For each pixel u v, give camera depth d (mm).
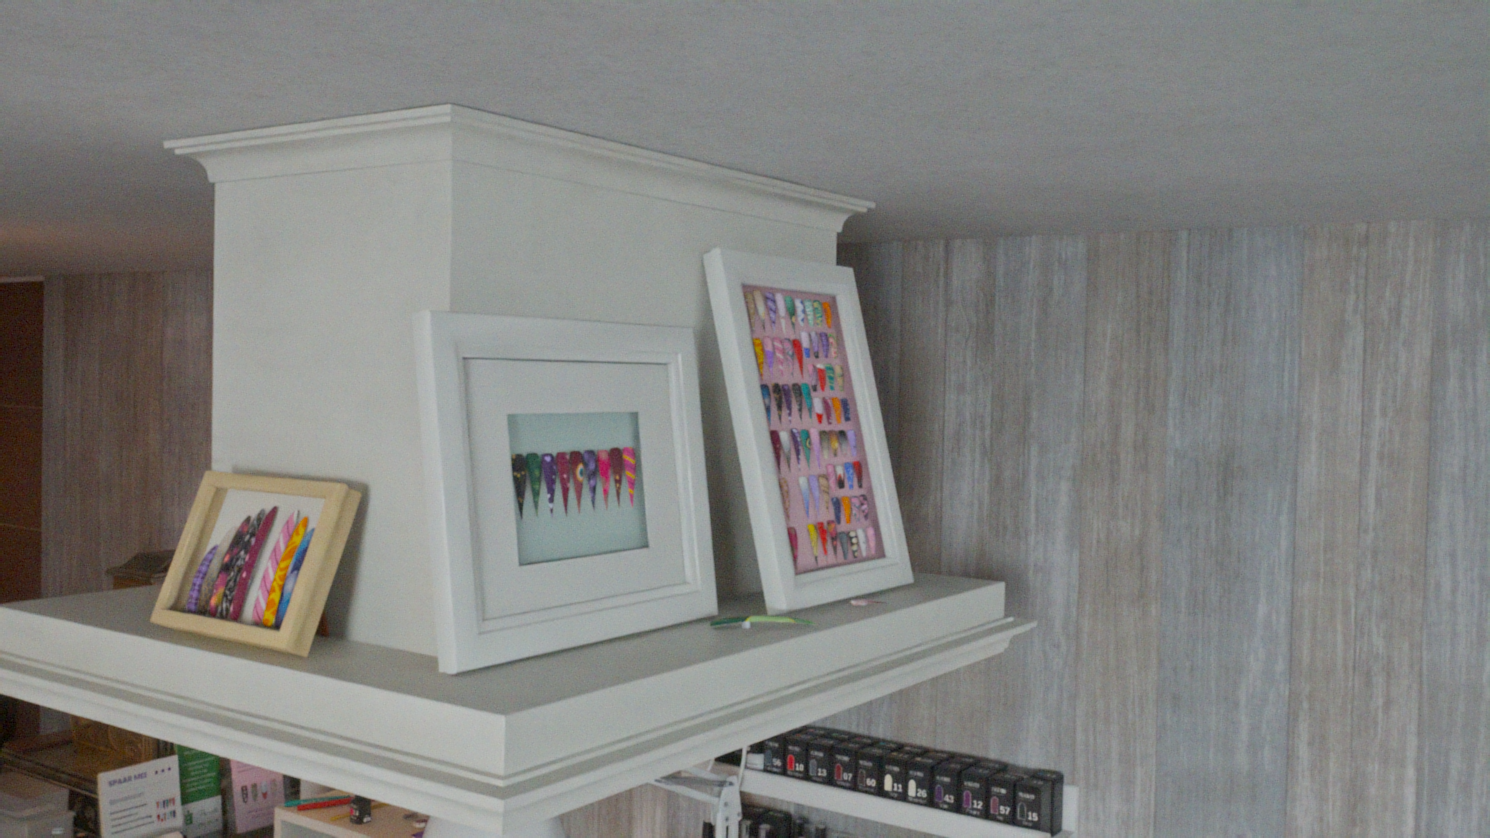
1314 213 1622
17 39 882
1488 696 1624
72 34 865
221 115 1137
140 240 2334
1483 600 1626
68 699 1225
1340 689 1716
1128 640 1867
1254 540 1773
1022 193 1504
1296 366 1742
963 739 2006
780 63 902
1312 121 1060
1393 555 1680
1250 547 1775
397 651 1137
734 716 1128
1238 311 1781
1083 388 1899
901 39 831
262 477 1178
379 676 1044
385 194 1149
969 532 1997
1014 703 1961
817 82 958
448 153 1102
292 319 1219
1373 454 1692
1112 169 1321
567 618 1150
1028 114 1057
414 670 1067
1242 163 1268
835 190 1513
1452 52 833
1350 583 1708
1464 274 1634
